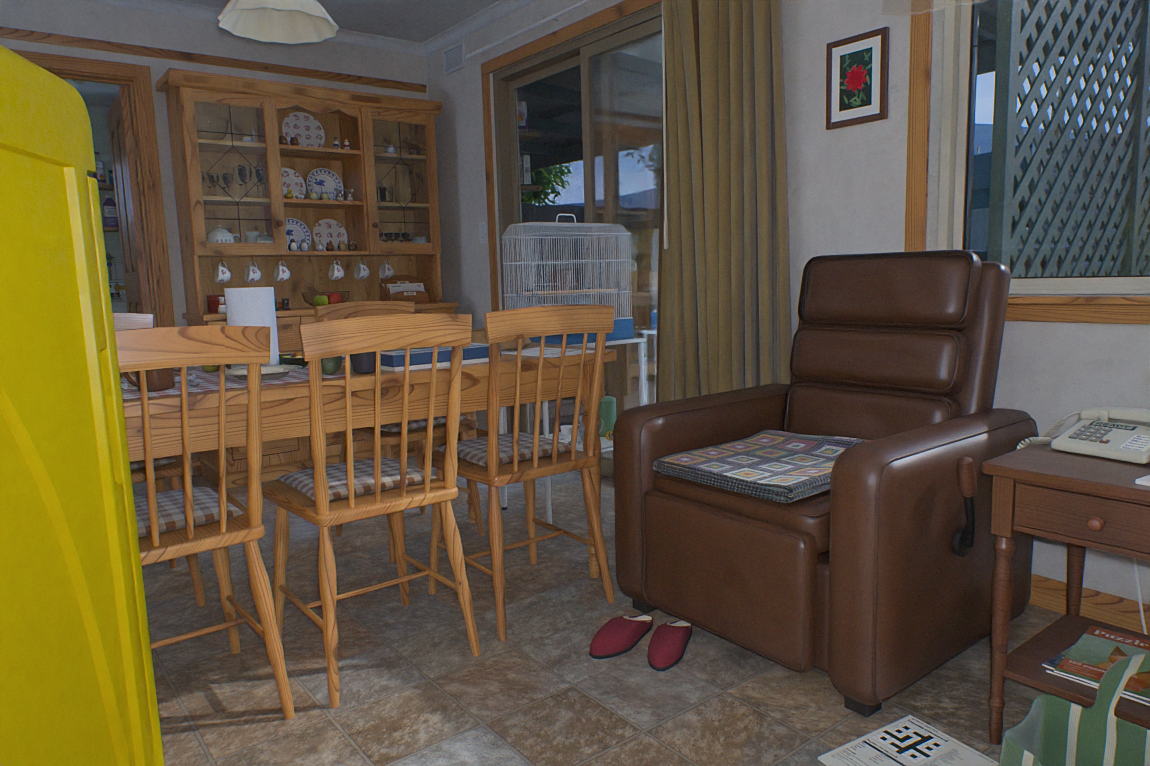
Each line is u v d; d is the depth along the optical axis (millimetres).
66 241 1154
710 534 1958
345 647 2150
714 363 3031
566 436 3443
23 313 1009
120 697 1258
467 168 4543
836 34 2608
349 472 1857
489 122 4284
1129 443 1557
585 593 2467
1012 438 1959
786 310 2800
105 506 1237
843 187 2647
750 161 2800
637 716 1774
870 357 2274
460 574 2065
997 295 2113
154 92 3907
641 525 2231
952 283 2126
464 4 4055
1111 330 2071
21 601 998
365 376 1992
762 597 1845
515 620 2288
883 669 1681
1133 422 2054
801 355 2468
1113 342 2070
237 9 2216
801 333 2489
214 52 4058
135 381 1872
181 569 2779
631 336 3327
